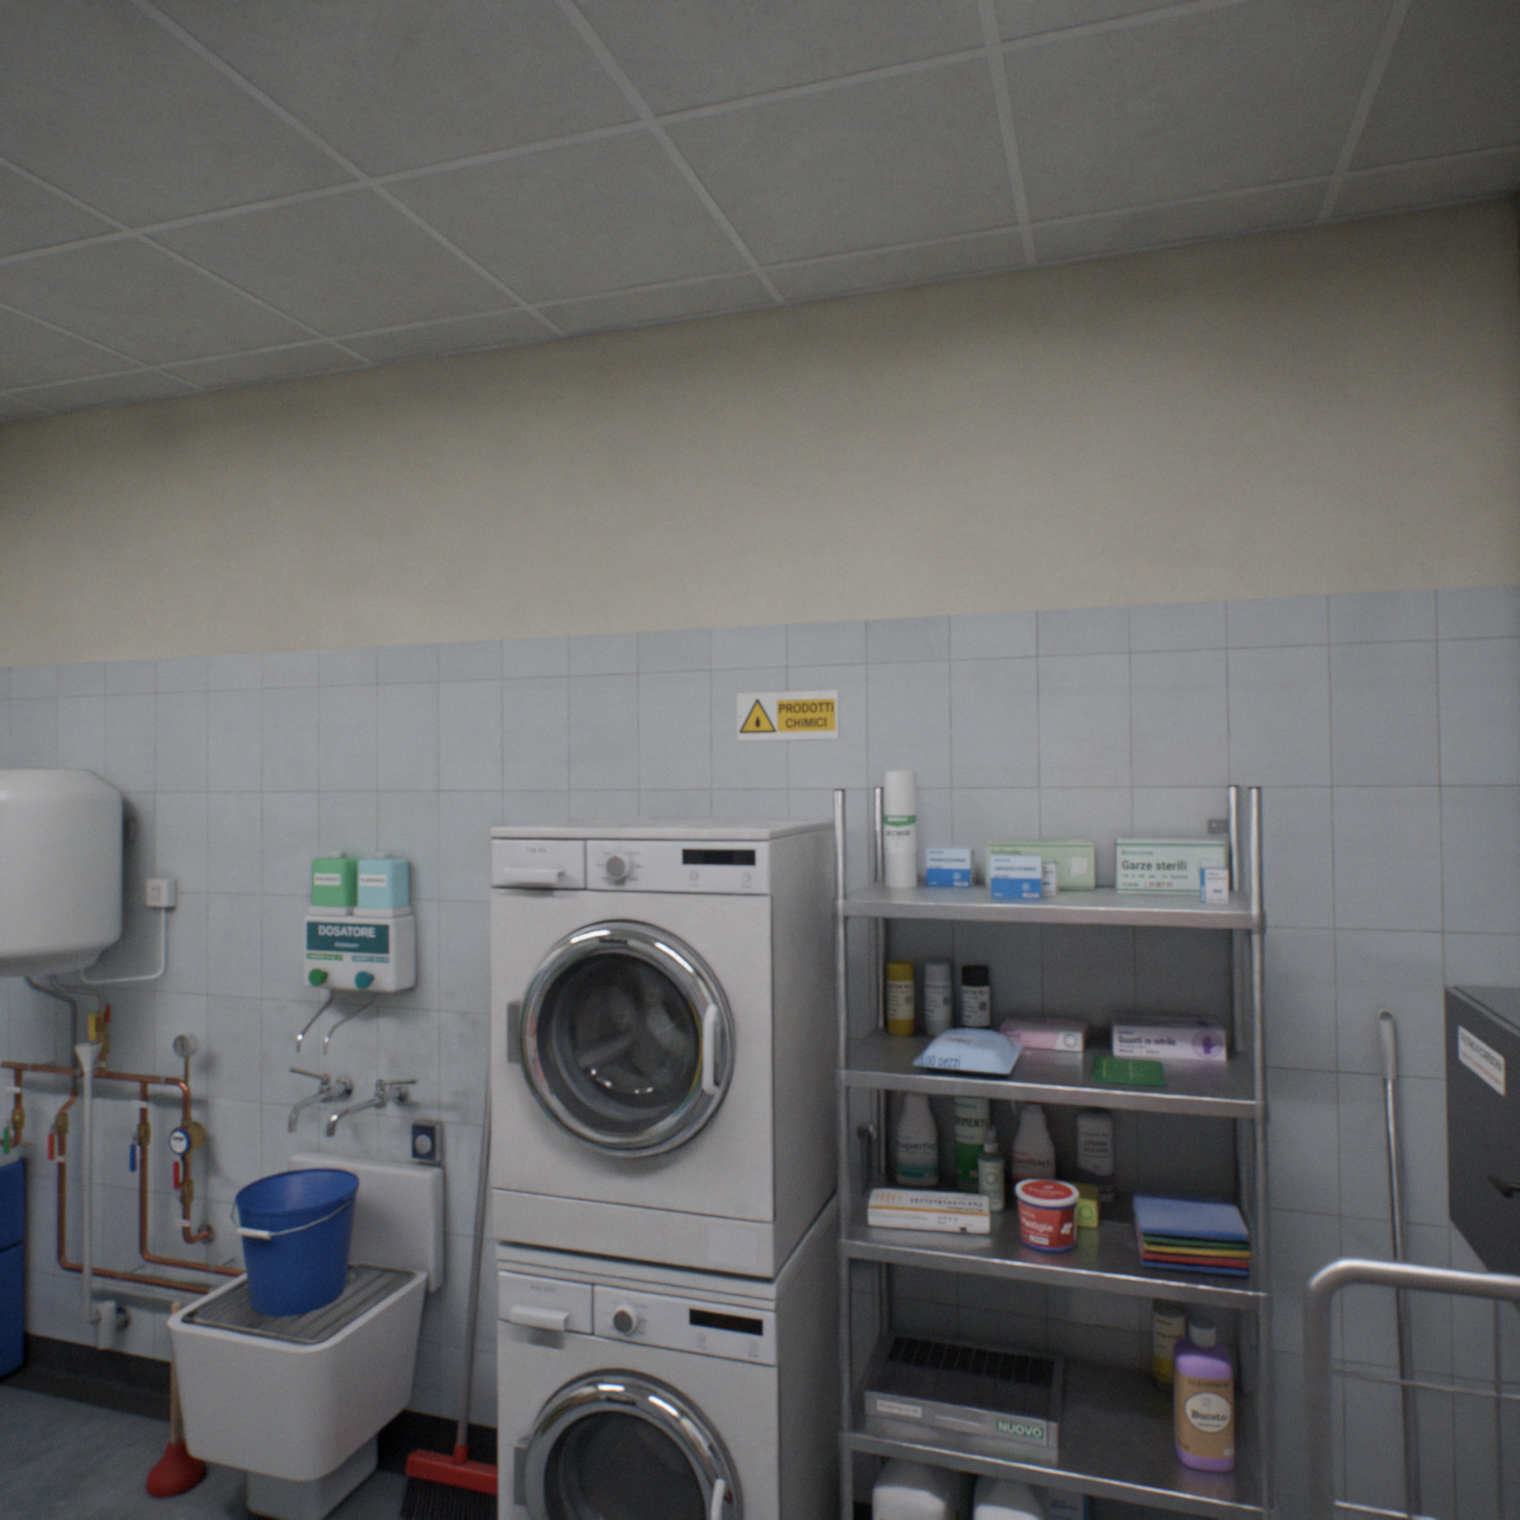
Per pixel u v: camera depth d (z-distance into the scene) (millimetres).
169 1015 3277
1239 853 2329
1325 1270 836
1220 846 2238
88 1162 3200
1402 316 2284
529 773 2909
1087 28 1712
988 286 2553
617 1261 2147
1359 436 2305
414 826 3018
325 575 3128
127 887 3336
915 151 2049
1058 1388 2246
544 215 2270
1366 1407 2269
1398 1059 2261
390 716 3049
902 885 2442
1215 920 1983
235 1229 3187
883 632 2615
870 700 2622
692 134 1989
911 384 2606
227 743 3226
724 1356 2074
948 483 2575
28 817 2955
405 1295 2796
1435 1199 2236
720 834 2074
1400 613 2274
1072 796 2473
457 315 2755
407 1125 3009
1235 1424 2198
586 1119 2116
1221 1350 2085
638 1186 2117
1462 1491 2213
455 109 1909
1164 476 2425
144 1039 3305
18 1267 3387
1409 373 2278
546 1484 2152
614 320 2794
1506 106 1926
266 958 3168
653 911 2117
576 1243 2159
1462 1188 1608
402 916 2968
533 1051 2145
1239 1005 2321
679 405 2793
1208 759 2385
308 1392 2519
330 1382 2545
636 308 2724
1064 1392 2317
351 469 3106
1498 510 2224
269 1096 3157
